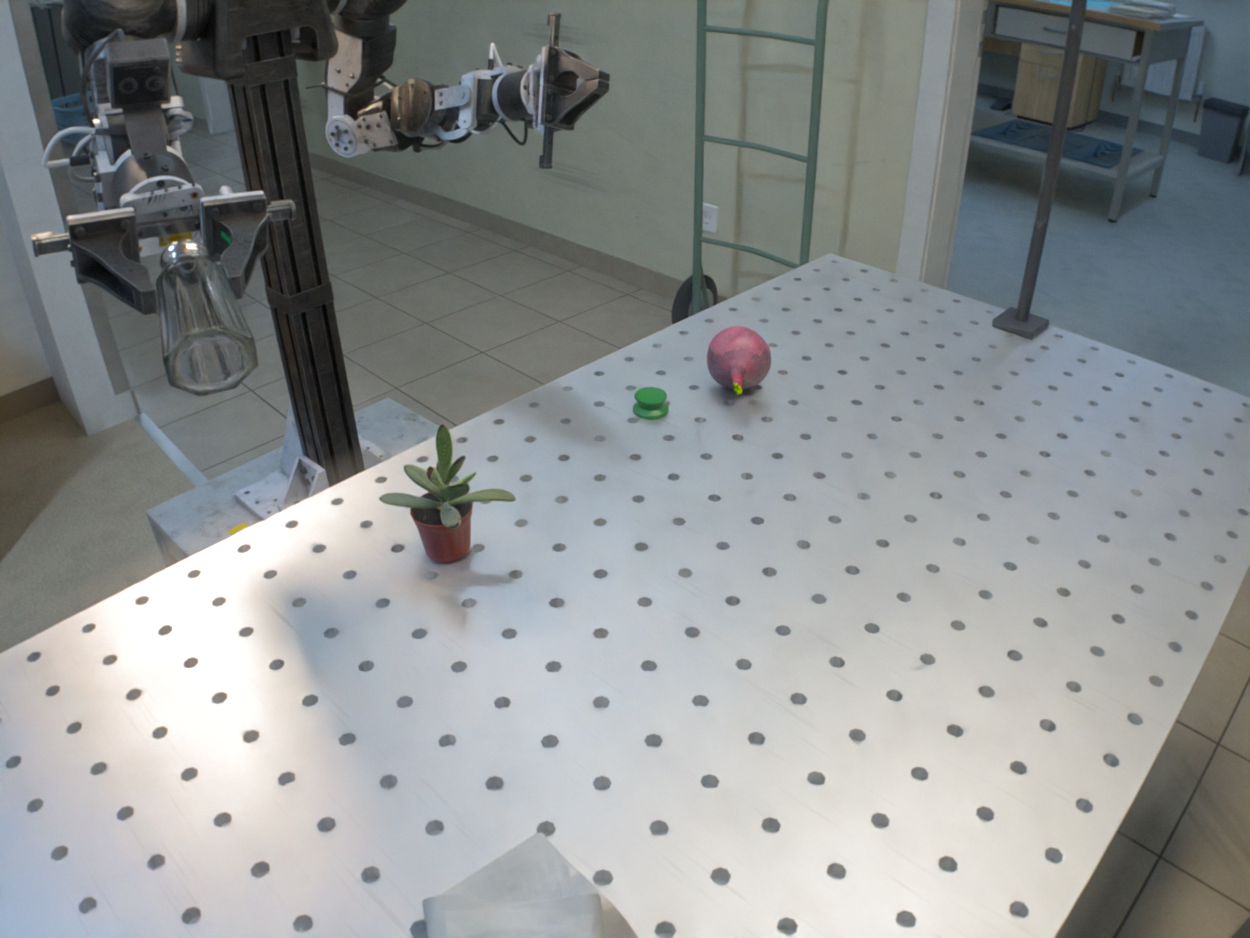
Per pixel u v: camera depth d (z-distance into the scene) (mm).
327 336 1164
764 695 674
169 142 634
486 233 3620
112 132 603
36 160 1997
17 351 2404
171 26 854
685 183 2799
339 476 1255
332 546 823
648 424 995
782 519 852
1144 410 1020
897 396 1044
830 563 799
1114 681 673
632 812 590
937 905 526
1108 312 3009
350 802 595
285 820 581
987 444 958
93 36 797
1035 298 3093
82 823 570
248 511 1289
